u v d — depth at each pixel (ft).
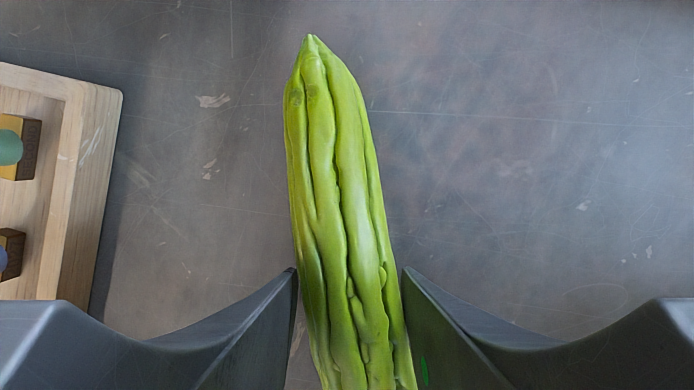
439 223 0.507
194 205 0.552
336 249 0.399
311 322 0.434
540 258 0.493
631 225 0.475
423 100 0.496
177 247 0.561
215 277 0.557
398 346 0.422
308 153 0.411
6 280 0.555
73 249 0.526
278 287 0.367
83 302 0.573
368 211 0.411
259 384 0.295
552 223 0.487
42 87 0.489
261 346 0.298
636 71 0.460
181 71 0.538
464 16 0.481
